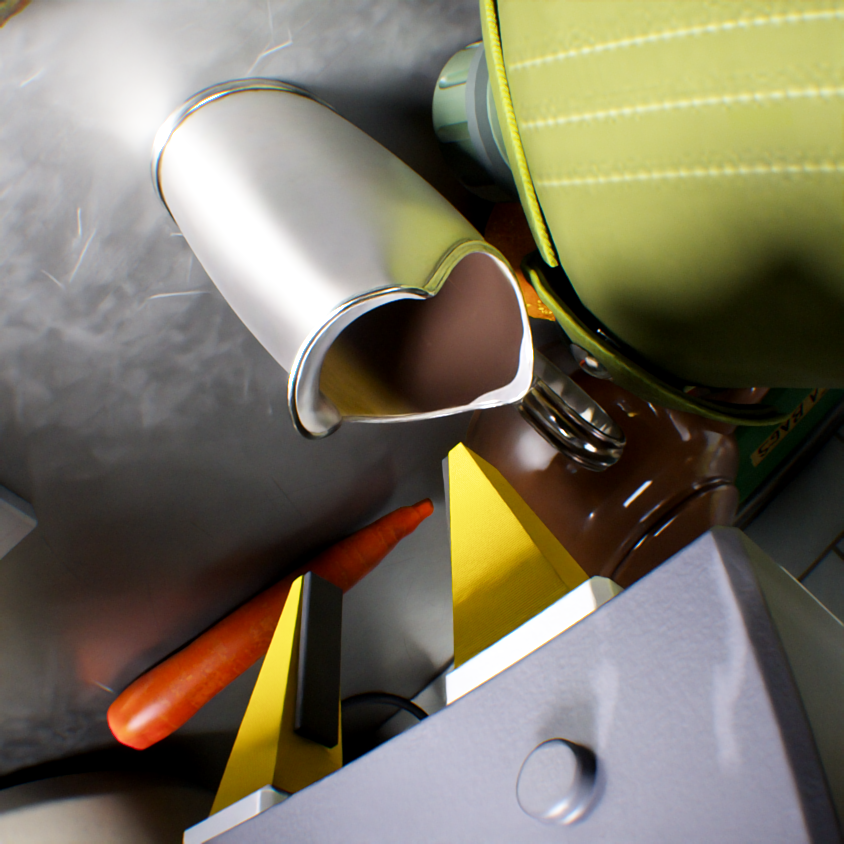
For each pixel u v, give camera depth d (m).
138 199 0.217
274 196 0.174
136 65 0.190
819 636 0.060
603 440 0.201
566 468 0.314
